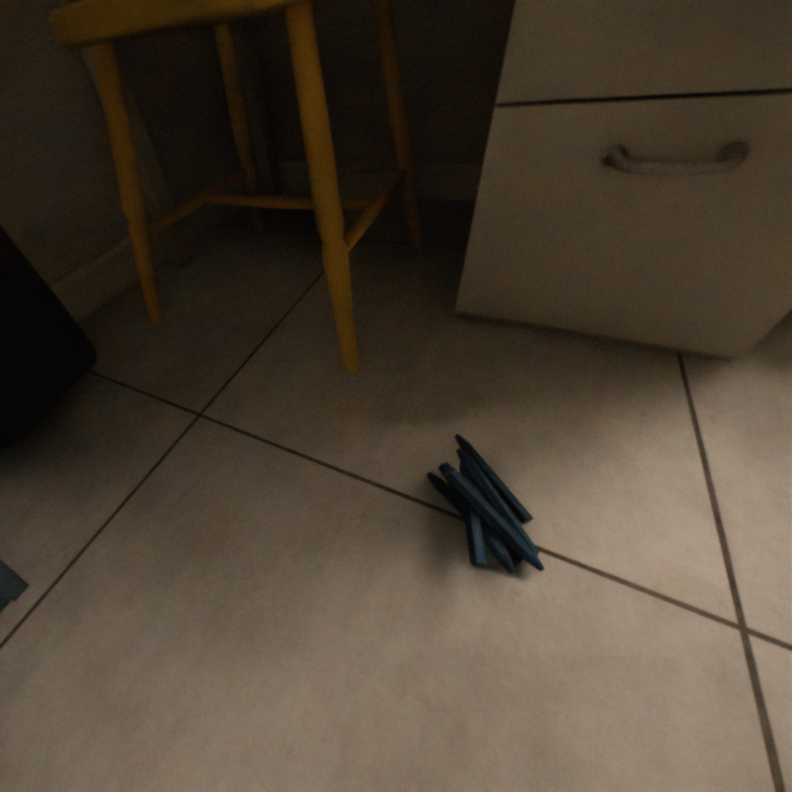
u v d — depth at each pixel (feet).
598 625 1.018
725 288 1.381
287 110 3.399
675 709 0.885
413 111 2.944
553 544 1.178
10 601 1.270
